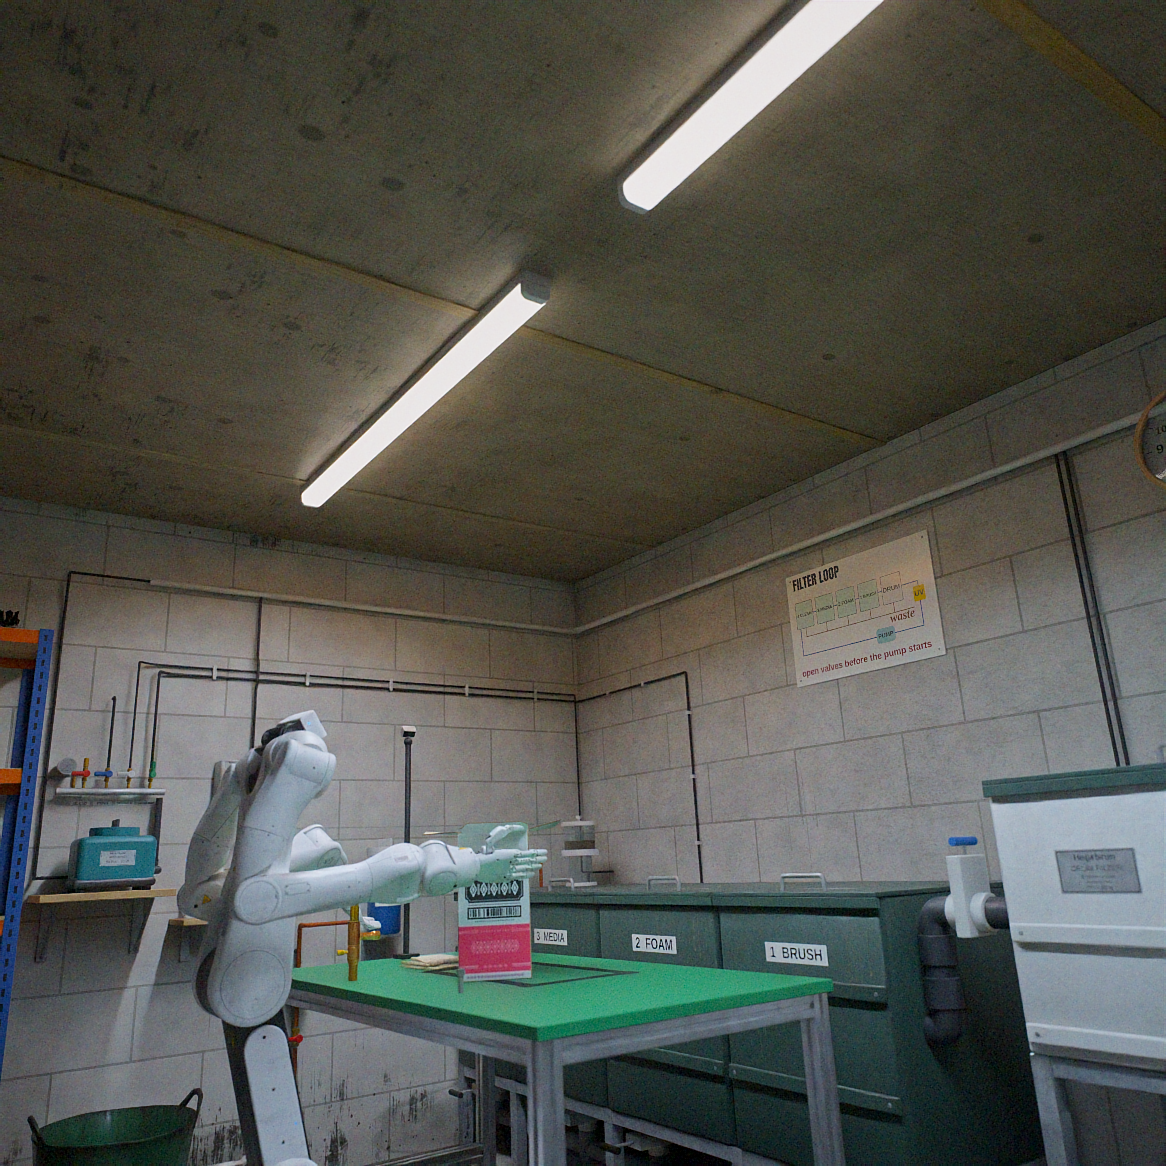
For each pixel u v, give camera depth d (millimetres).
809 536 3392
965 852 2114
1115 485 2525
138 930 3165
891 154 1852
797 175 1898
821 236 2089
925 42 1599
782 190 1939
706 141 1705
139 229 1971
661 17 1528
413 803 3851
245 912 1760
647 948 2771
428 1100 3582
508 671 4269
